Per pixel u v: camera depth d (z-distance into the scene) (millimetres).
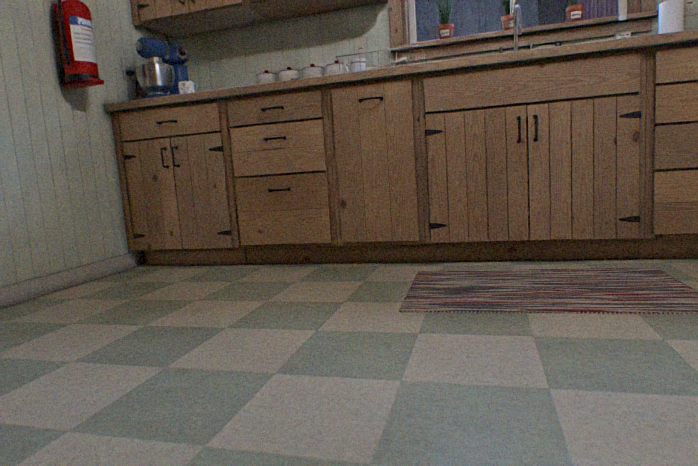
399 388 1015
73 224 2343
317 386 1052
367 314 1550
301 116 2292
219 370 1177
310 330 1430
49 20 2241
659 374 995
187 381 1125
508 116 2044
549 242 2163
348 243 2342
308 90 2284
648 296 1511
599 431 806
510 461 743
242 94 2345
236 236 2502
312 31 2833
